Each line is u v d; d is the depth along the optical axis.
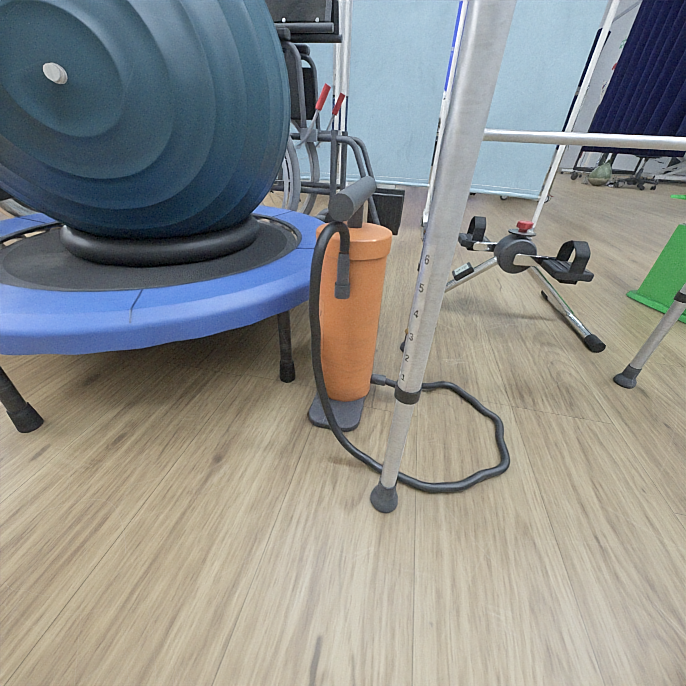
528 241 0.850
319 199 2.658
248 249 0.787
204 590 0.366
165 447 0.527
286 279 0.581
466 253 1.534
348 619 0.349
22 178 0.489
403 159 1.656
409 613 0.356
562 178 5.661
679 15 1.717
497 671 0.320
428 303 0.271
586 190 4.157
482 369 0.748
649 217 2.621
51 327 0.425
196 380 0.671
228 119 0.515
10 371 0.670
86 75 0.405
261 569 0.386
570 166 6.807
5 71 0.390
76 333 0.429
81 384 0.646
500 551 0.415
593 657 0.332
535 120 1.369
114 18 0.392
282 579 0.378
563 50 1.237
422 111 1.529
